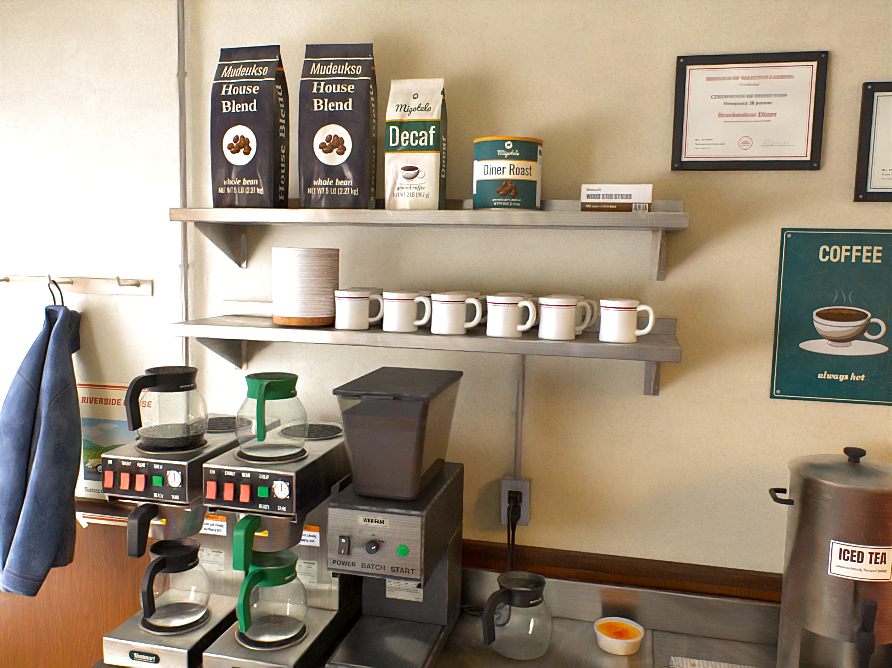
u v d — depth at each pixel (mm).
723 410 1887
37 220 2287
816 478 1564
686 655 1821
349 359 2101
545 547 2025
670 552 1951
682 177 1855
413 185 1833
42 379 2180
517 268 1969
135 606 2342
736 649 1854
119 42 2167
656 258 1884
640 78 1855
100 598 2369
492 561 2063
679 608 1920
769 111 1785
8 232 2315
